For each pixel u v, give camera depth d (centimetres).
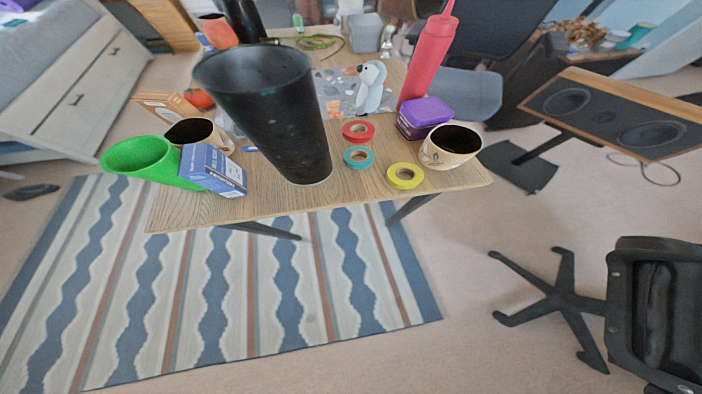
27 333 79.6
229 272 90.9
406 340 77.5
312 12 199.0
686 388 31.5
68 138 115.6
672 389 32.7
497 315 78.7
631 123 67.9
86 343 77.7
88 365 74.2
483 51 89.9
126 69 164.7
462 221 103.5
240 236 99.9
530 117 122.5
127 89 160.4
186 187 28.3
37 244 98.8
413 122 31.9
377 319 80.8
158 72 184.6
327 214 105.9
